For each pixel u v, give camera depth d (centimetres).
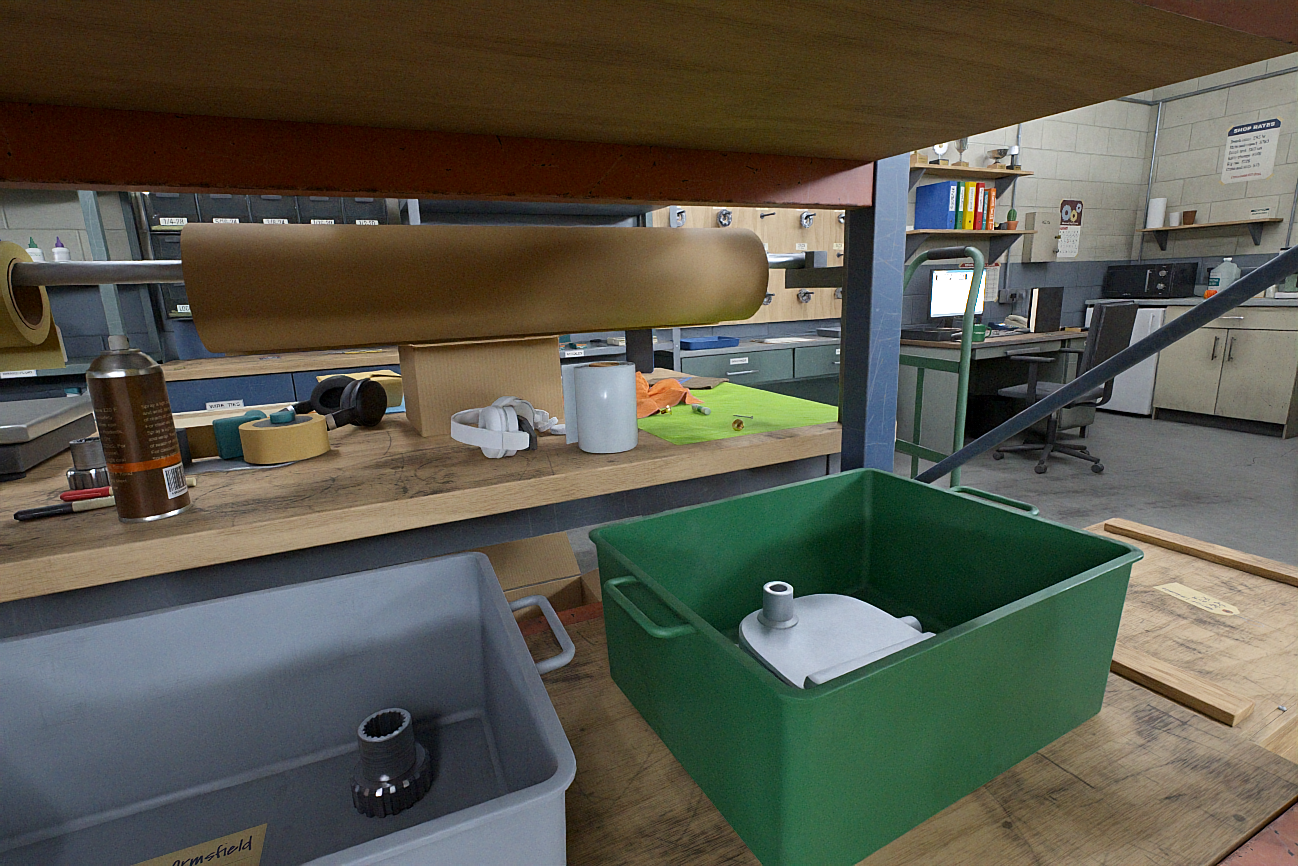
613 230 90.5
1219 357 442.1
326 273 72.6
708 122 59.3
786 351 353.1
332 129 55.7
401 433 107.9
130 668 47.8
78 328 248.6
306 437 90.4
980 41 41.2
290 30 35.9
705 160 71.6
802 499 74.0
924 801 45.0
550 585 152.6
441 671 57.5
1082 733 54.5
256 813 48.5
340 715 54.5
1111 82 51.1
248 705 51.5
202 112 50.8
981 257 175.6
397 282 75.9
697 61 43.1
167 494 69.0
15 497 78.8
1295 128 436.3
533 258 82.9
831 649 58.8
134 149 50.2
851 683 37.0
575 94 49.4
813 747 37.5
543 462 86.5
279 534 67.8
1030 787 49.0
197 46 37.7
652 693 54.6
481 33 37.2
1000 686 46.7
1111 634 53.9
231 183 53.3
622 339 302.7
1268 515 291.6
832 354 367.7
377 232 76.9
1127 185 516.4
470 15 34.7
